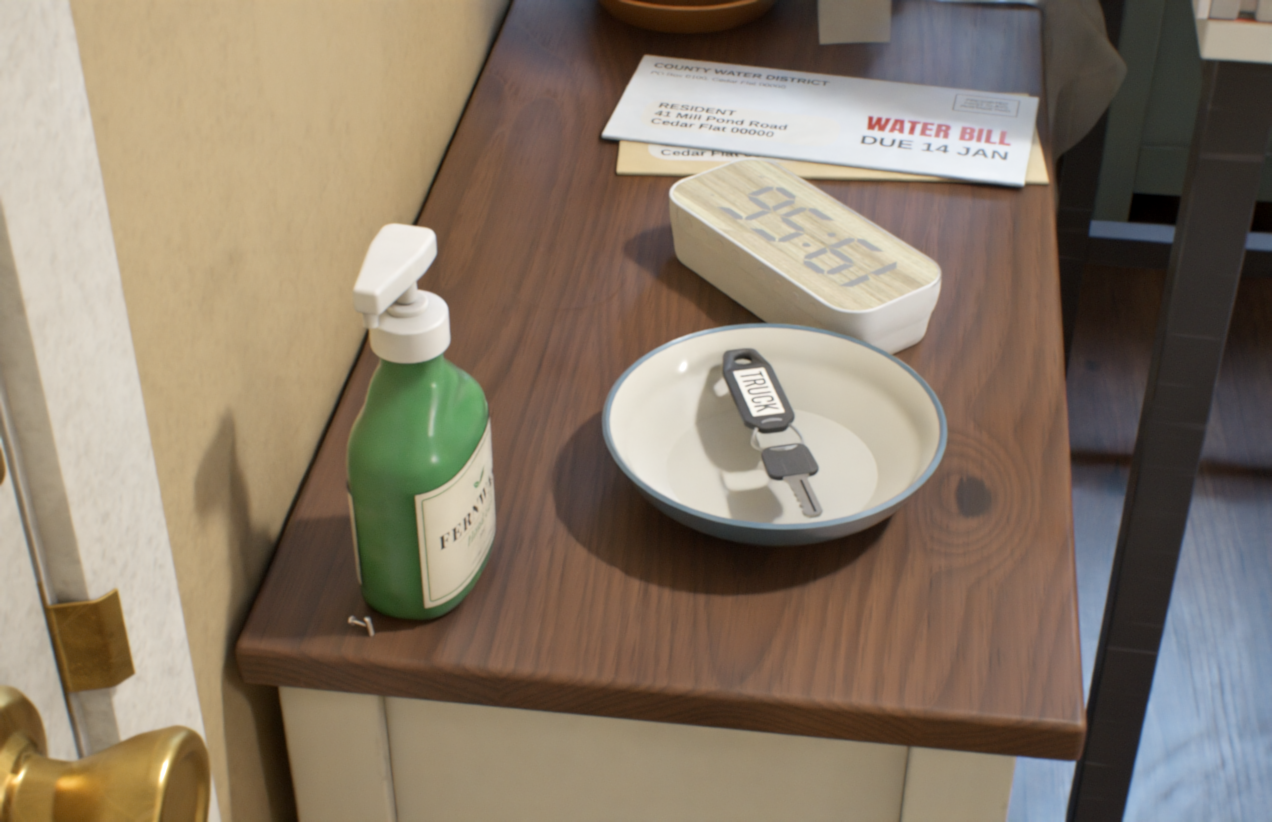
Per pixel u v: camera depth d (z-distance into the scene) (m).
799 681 0.804
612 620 0.833
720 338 0.943
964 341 0.996
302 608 0.839
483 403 0.822
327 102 0.918
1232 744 1.876
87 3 0.634
